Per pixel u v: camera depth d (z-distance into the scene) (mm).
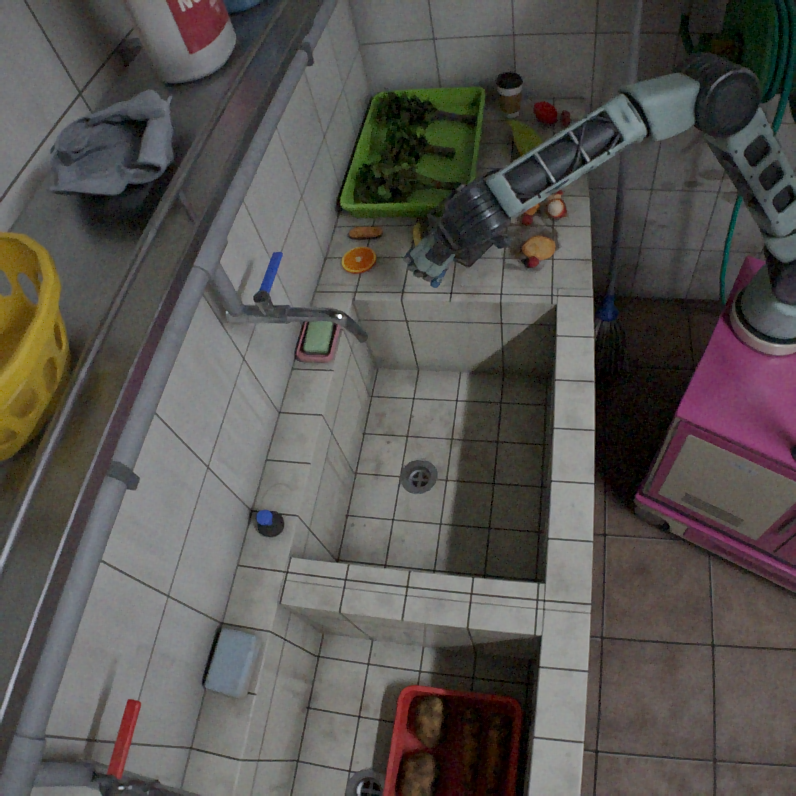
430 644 1108
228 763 853
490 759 999
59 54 556
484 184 913
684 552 1689
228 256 941
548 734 810
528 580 1183
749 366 1271
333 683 1138
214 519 942
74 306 391
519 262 1265
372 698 1113
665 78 862
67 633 553
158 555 794
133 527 739
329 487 1208
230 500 991
